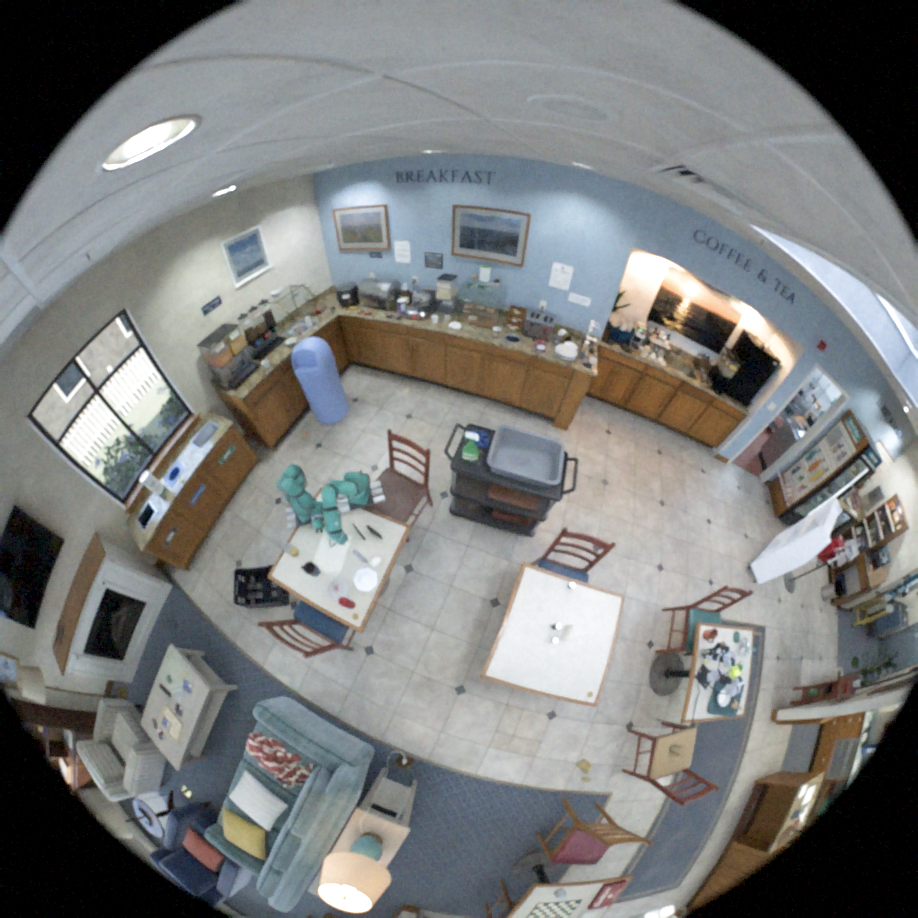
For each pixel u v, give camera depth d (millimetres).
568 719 1631
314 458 3007
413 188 2171
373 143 911
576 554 1898
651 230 1715
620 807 1002
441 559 2449
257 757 966
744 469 3129
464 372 3282
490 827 1034
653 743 1145
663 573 2338
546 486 1859
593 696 1216
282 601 2002
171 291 1487
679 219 1489
